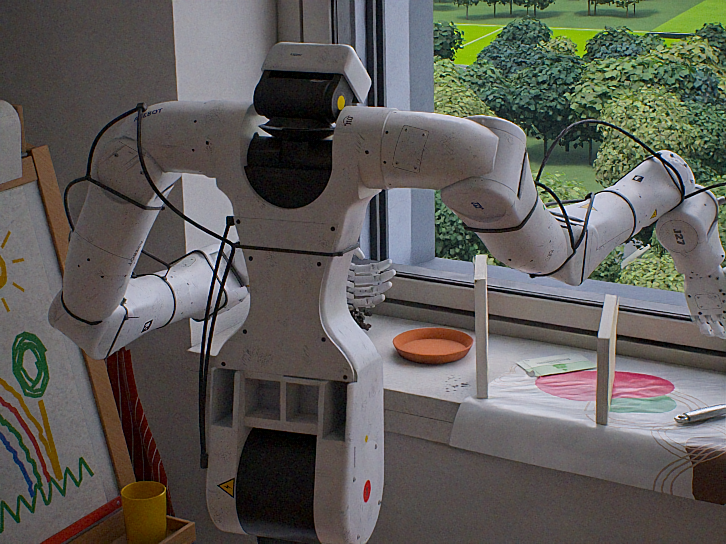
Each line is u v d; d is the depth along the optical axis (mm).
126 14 2793
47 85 2932
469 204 1947
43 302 2534
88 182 2946
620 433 2492
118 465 2638
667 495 2503
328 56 1979
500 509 2673
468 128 1910
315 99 1952
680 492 2422
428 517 2754
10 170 2488
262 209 1982
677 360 2783
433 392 2679
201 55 2829
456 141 1898
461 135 1902
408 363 2816
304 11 2981
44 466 2502
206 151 1994
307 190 1965
